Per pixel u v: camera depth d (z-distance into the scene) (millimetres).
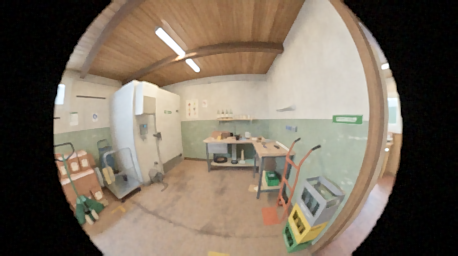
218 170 2492
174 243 585
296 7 412
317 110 740
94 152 1040
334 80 454
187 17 678
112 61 859
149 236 560
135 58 1129
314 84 722
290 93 1291
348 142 383
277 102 1897
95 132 1102
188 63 1844
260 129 2717
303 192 625
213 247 617
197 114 2915
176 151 2649
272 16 653
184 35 993
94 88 931
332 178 491
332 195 437
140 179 1499
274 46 1181
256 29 937
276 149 1359
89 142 928
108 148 1317
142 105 1329
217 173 2337
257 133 2743
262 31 960
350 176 320
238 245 643
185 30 896
